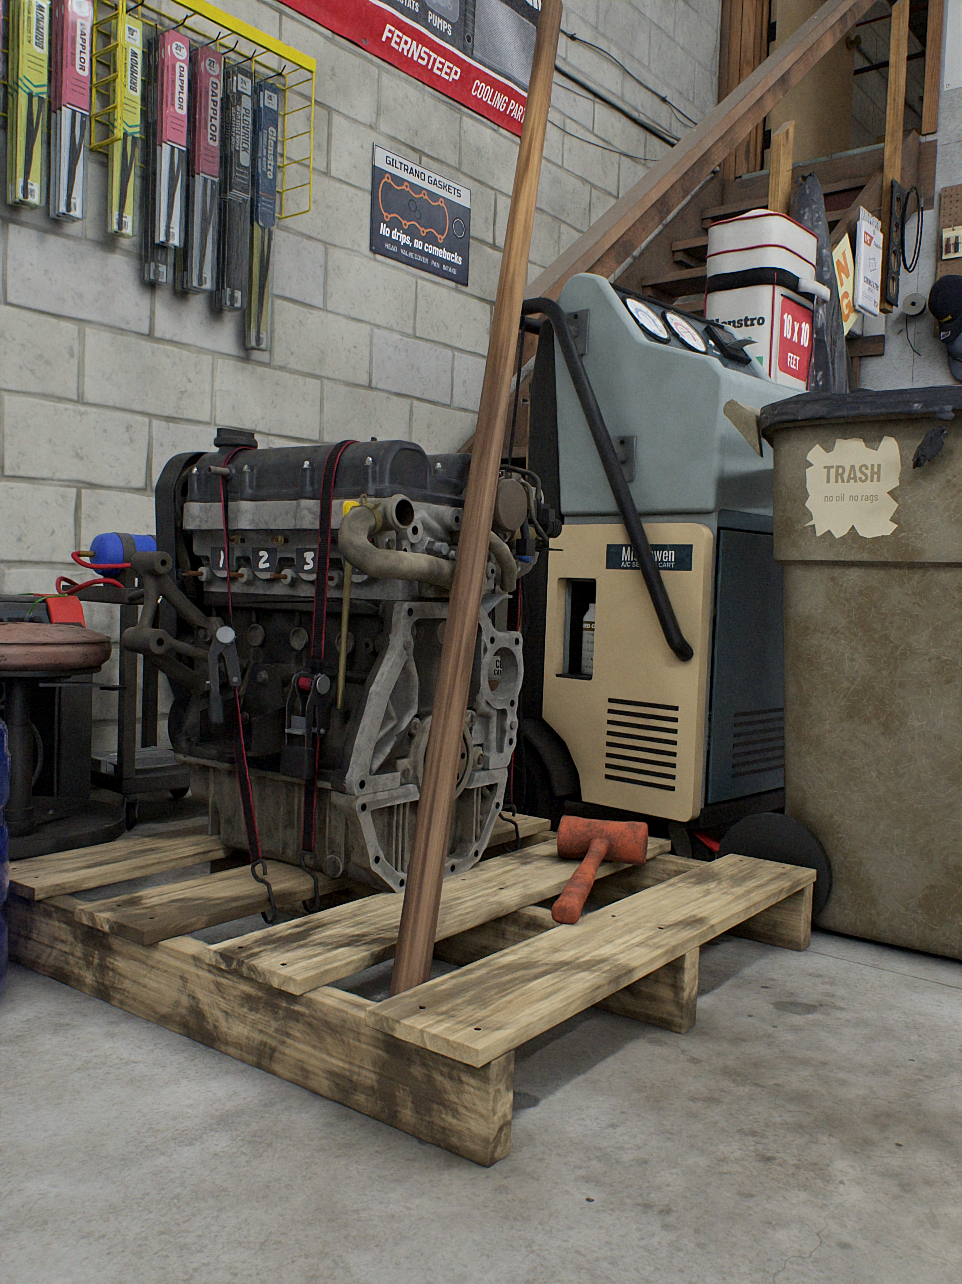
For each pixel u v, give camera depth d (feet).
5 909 5.185
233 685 5.206
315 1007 3.935
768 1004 4.964
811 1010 4.911
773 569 7.203
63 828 6.559
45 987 4.856
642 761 6.949
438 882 4.282
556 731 7.440
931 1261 3.076
